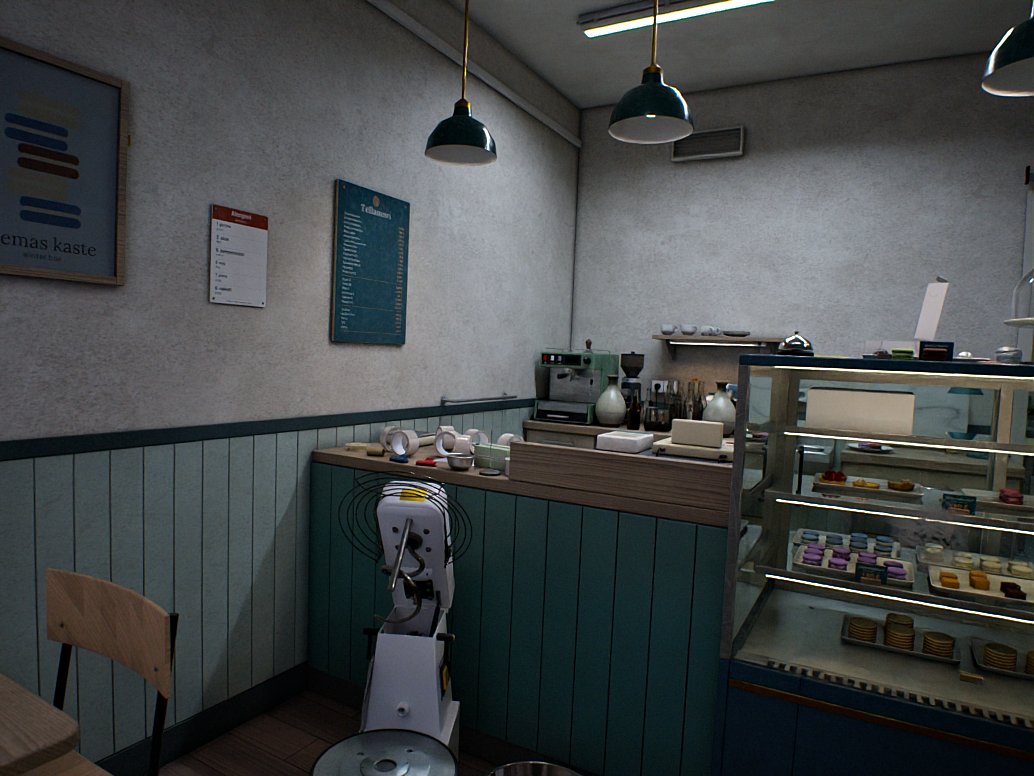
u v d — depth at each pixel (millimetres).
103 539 1759
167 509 1919
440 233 2996
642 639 1785
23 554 1587
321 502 2374
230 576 2124
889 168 3346
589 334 4210
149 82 1788
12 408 1552
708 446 1965
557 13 3002
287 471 2307
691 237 3869
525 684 1972
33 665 1617
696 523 1715
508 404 3615
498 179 3395
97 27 1656
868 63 3328
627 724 1813
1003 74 1592
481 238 3292
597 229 4161
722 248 3782
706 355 3846
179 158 1883
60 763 1228
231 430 2091
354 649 2316
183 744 1998
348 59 2431
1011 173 3085
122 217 1730
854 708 1392
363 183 2546
